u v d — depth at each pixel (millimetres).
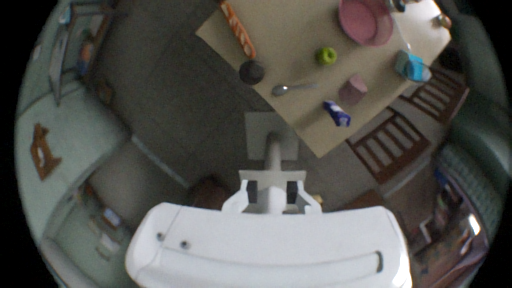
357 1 346
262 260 73
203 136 1527
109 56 1065
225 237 86
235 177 1765
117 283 1683
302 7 399
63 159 595
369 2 320
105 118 1278
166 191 2029
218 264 71
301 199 128
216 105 1362
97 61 1065
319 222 93
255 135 1474
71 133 768
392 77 477
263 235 88
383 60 451
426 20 281
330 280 59
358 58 467
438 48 332
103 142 1148
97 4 440
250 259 73
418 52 389
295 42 466
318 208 113
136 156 1748
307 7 397
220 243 82
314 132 628
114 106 1389
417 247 2340
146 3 825
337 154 1538
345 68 493
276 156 1102
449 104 406
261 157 1592
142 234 75
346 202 1908
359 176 1673
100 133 1149
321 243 80
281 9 409
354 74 499
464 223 966
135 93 1313
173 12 927
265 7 408
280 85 541
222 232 89
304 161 1602
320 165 1617
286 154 1557
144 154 1714
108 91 1207
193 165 1725
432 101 1104
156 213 96
